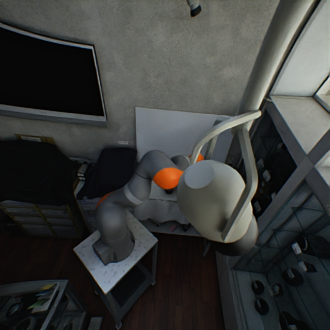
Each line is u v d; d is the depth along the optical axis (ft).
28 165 5.825
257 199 5.944
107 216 3.564
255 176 0.348
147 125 5.489
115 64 4.512
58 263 7.448
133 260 4.456
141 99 5.039
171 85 4.751
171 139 5.730
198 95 4.880
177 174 3.279
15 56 4.289
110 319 6.490
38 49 4.143
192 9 3.159
